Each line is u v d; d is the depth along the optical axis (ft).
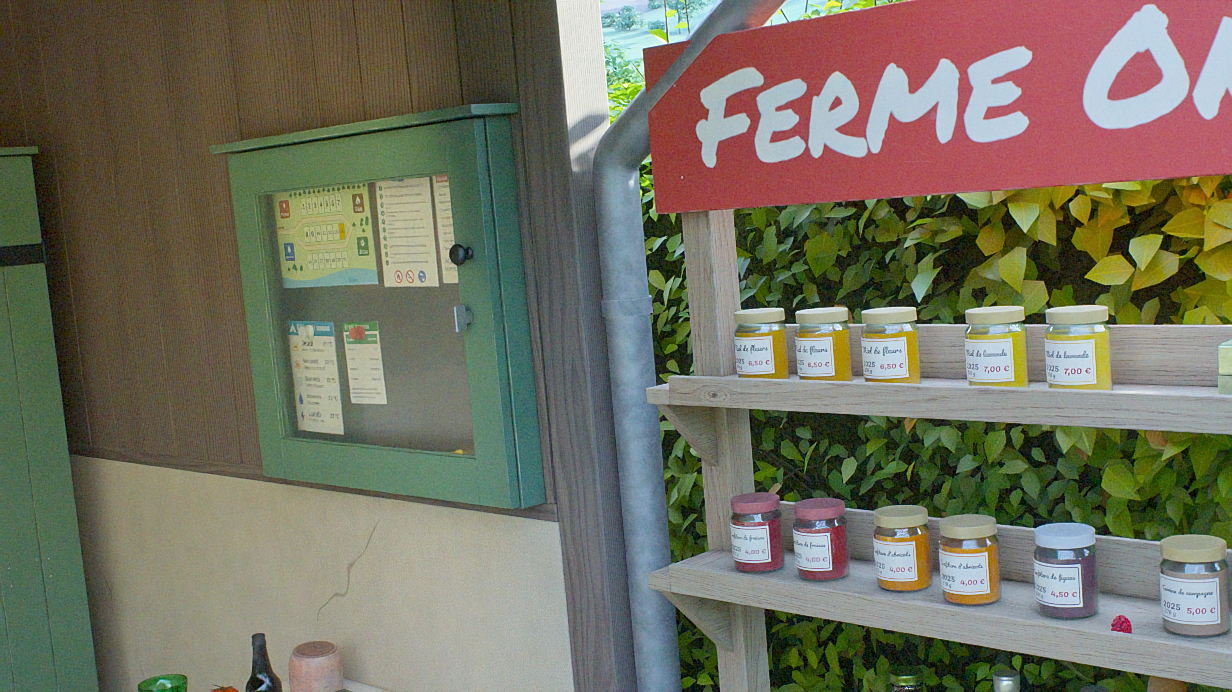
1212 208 6.163
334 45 8.477
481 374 7.572
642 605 7.412
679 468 8.596
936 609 5.690
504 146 7.476
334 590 9.249
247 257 8.971
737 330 7.006
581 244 7.329
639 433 7.308
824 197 6.294
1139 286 6.355
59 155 11.053
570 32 7.257
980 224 6.913
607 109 7.450
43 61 11.044
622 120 7.058
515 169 7.544
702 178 6.756
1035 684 7.046
